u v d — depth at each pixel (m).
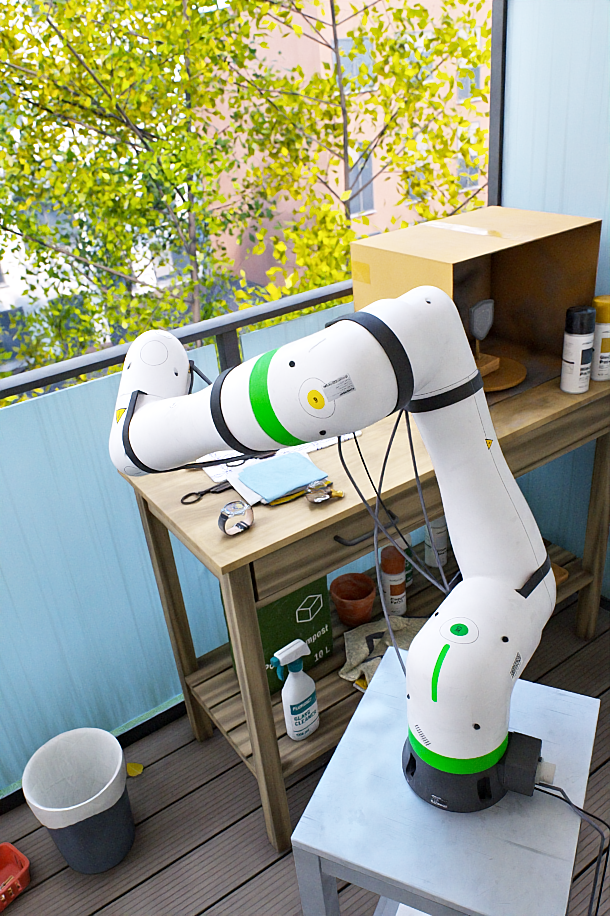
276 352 0.867
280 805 1.627
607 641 2.180
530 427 1.608
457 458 0.971
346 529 1.430
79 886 1.669
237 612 1.341
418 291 0.943
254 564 1.327
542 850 0.914
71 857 1.657
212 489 1.476
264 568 1.345
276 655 1.549
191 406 0.986
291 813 1.782
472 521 0.991
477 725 0.907
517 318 2.000
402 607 1.993
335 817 0.983
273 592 1.380
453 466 0.978
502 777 0.968
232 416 0.902
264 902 1.597
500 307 2.038
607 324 1.696
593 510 1.987
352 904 1.575
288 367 0.827
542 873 0.889
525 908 0.855
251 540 1.316
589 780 1.781
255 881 1.641
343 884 1.616
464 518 0.997
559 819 0.948
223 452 1.617
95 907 1.623
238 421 0.898
